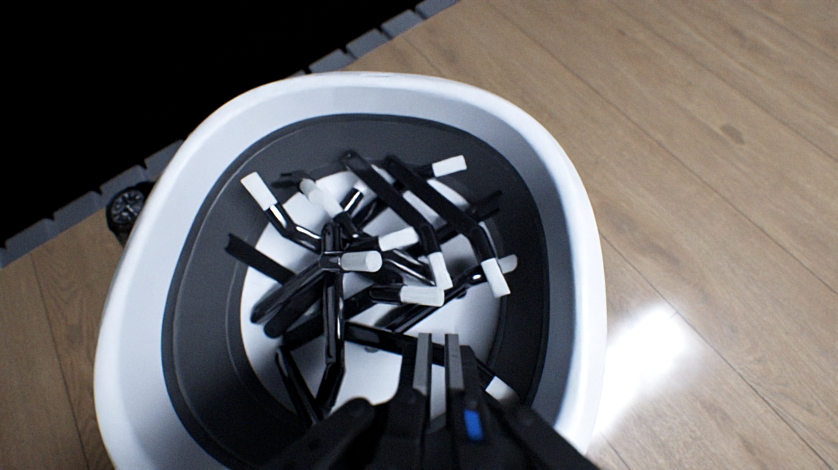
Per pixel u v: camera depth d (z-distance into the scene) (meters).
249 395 0.241
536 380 0.199
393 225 0.317
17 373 0.294
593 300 0.183
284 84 0.248
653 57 0.371
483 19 0.408
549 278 0.215
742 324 0.270
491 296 0.275
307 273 0.238
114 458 0.168
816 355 0.258
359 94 0.255
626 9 0.399
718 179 0.315
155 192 0.222
